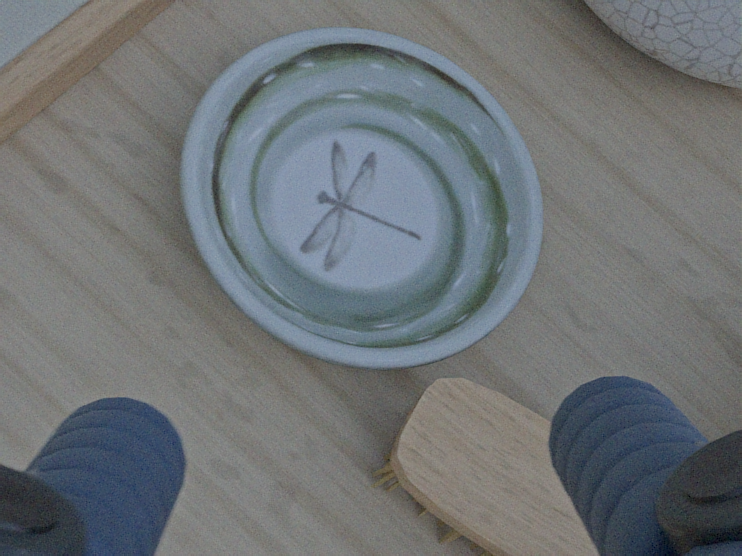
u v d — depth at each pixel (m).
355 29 0.333
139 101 0.333
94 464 0.123
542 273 0.348
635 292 0.354
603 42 0.385
